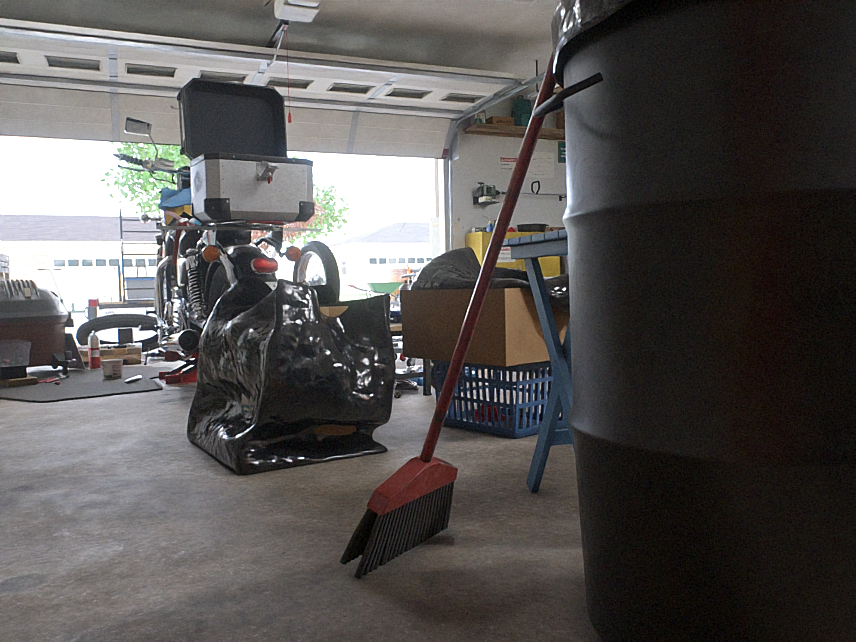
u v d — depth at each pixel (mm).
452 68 6812
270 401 2001
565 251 1452
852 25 779
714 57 820
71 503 1772
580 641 1036
